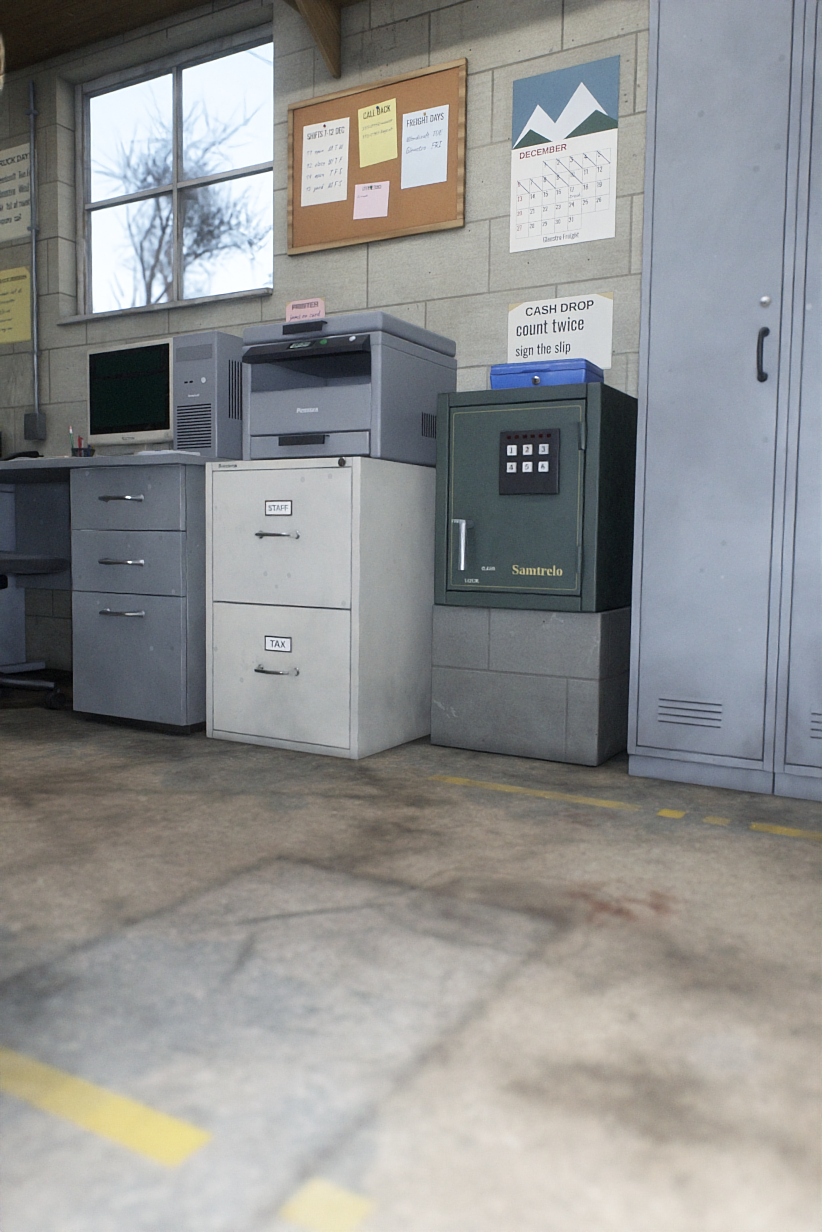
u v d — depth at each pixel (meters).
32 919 1.287
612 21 2.463
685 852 1.602
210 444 2.648
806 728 1.929
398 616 2.371
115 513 2.531
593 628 2.176
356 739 2.236
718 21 1.935
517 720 2.284
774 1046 0.987
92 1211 0.733
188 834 1.663
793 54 1.870
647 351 2.045
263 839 1.641
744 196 1.930
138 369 3.036
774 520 1.937
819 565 1.899
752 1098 0.894
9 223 3.648
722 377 1.971
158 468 2.445
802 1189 0.769
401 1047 0.976
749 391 1.946
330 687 2.265
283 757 2.255
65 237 3.549
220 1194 0.754
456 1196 0.755
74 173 3.570
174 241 3.353
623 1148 0.818
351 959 1.178
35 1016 1.029
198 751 2.307
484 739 2.330
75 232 3.587
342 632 2.239
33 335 3.585
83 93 3.526
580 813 1.824
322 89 2.913
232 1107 0.869
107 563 2.494
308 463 2.259
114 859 1.530
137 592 2.507
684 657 2.043
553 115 2.554
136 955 1.181
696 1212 0.741
